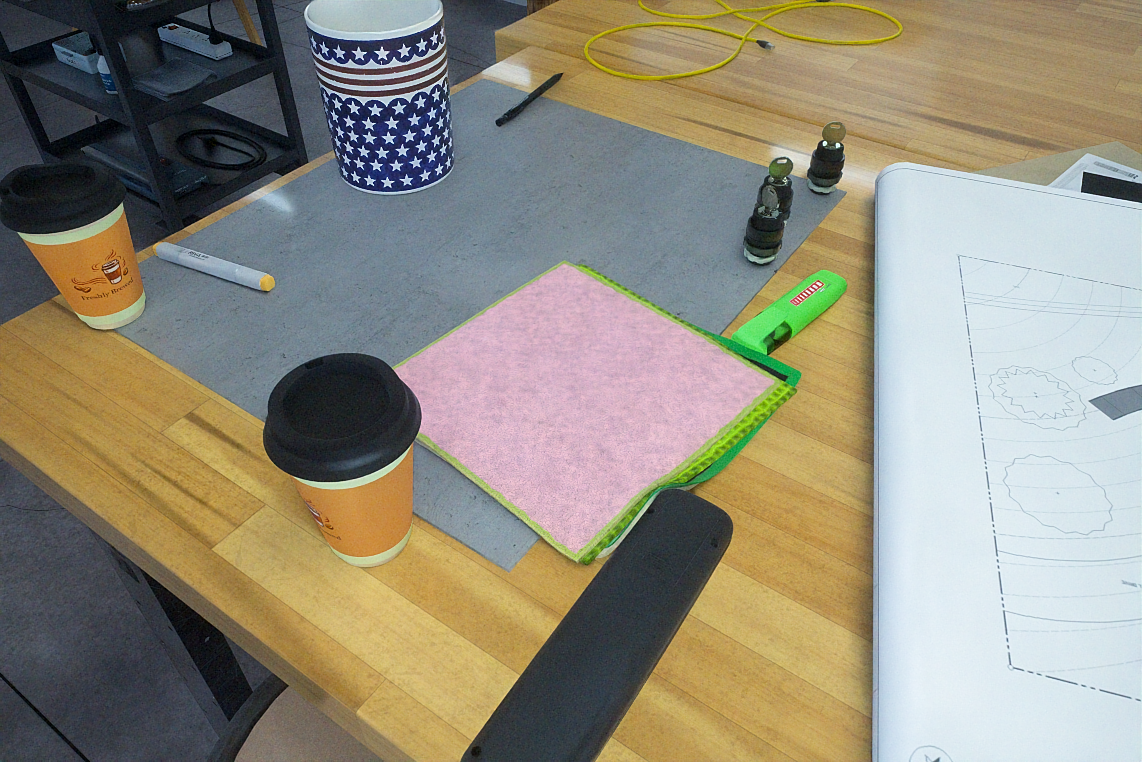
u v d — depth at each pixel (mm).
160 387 613
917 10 1176
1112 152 877
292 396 446
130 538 517
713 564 481
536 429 568
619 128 906
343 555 489
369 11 793
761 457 565
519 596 486
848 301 691
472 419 575
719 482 549
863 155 871
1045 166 854
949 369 561
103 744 1398
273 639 466
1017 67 1035
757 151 876
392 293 691
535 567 501
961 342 583
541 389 597
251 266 718
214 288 695
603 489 533
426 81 745
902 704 396
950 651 410
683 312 674
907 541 460
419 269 716
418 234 755
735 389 602
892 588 445
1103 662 410
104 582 1626
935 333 589
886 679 412
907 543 459
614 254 733
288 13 3830
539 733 402
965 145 888
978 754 374
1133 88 992
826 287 675
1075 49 1077
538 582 493
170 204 2164
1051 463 504
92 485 545
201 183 2304
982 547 456
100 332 658
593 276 696
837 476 553
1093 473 500
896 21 1135
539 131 900
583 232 758
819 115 938
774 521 526
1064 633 421
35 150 2882
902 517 474
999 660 408
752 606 482
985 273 647
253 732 663
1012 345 584
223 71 2251
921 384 548
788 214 746
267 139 2523
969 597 433
